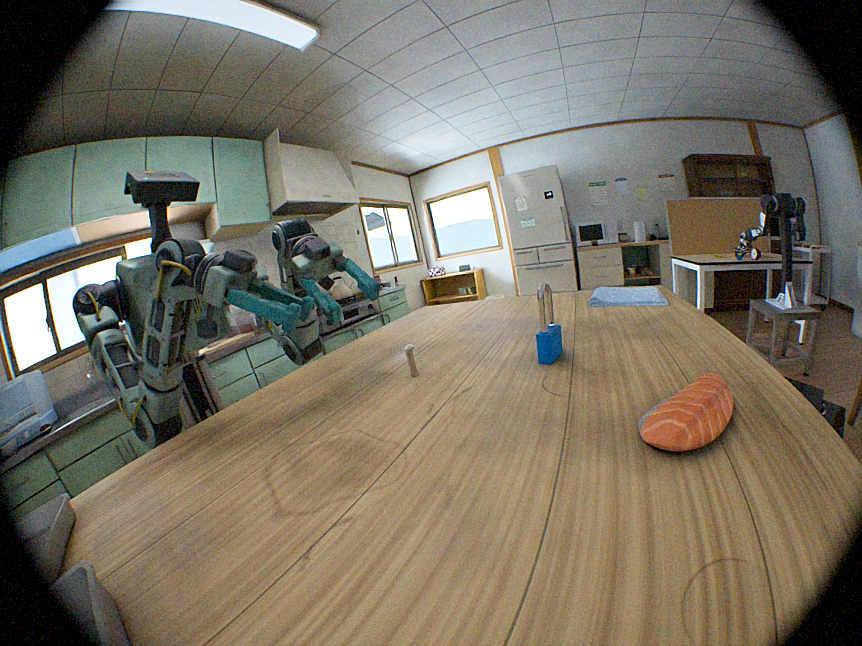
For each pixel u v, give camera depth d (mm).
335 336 2094
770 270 1449
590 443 183
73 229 571
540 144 3008
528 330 482
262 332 1632
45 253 481
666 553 81
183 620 61
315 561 124
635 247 2897
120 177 750
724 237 1701
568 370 304
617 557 93
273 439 277
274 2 527
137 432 282
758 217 1403
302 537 143
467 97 1951
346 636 78
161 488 183
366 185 3200
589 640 58
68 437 463
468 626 81
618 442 173
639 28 788
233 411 375
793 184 1296
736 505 80
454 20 960
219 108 1128
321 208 2237
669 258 2301
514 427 229
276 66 1003
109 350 301
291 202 1741
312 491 190
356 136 2331
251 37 689
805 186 1162
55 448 381
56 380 595
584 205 3053
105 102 421
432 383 355
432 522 149
